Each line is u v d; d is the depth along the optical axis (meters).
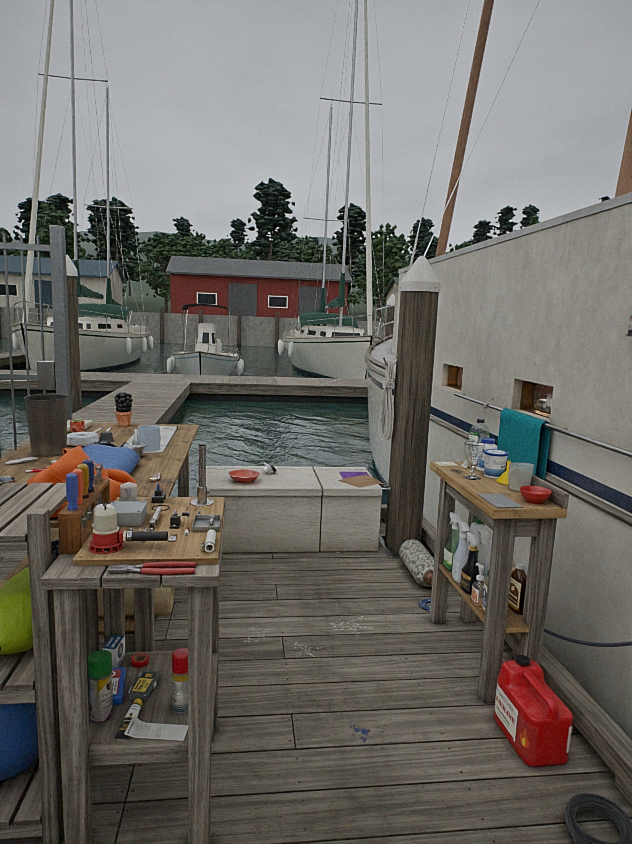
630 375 2.480
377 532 3.889
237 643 2.735
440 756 2.062
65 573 1.454
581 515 2.813
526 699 2.102
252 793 1.871
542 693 2.054
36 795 1.706
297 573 3.525
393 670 2.568
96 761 1.604
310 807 1.823
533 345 3.312
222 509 1.937
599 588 2.663
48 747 1.590
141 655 2.019
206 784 1.613
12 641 1.614
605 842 1.696
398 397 3.787
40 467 2.751
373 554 3.861
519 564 2.439
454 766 2.017
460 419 4.390
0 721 1.694
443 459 4.746
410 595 3.290
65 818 1.579
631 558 2.449
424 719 2.252
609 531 2.598
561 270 3.032
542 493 2.318
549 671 2.388
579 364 2.857
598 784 1.961
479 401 3.899
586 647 2.756
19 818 1.626
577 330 2.878
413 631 2.903
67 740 1.539
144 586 1.458
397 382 3.788
